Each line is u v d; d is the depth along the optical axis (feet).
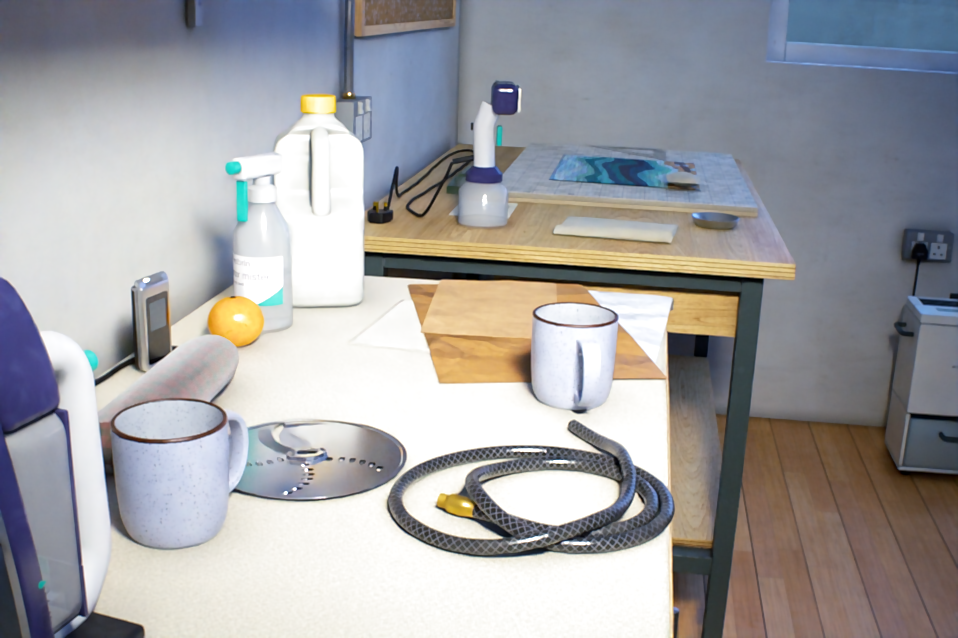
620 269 6.792
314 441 3.361
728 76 10.994
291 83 6.113
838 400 11.700
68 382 2.188
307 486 3.050
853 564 8.752
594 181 8.666
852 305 11.400
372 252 7.035
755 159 11.172
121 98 4.122
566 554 2.737
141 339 3.881
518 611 2.473
